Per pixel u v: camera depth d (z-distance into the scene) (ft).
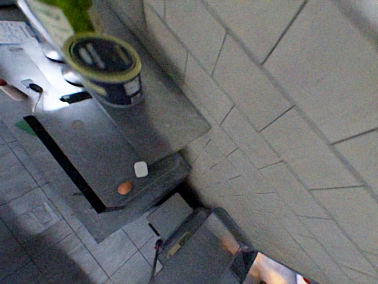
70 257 3.715
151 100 1.225
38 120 1.557
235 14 0.678
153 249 4.489
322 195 0.928
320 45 0.532
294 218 1.310
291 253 1.810
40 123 1.575
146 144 1.059
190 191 4.817
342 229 0.979
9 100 2.232
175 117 1.259
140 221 4.631
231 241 2.990
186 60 1.125
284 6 0.541
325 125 0.676
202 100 1.275
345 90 0.554
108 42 0.901
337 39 0.493
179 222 3.456
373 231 0.816
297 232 1.415
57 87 2.059
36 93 2.417
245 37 0.706
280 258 2.220
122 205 1.972
